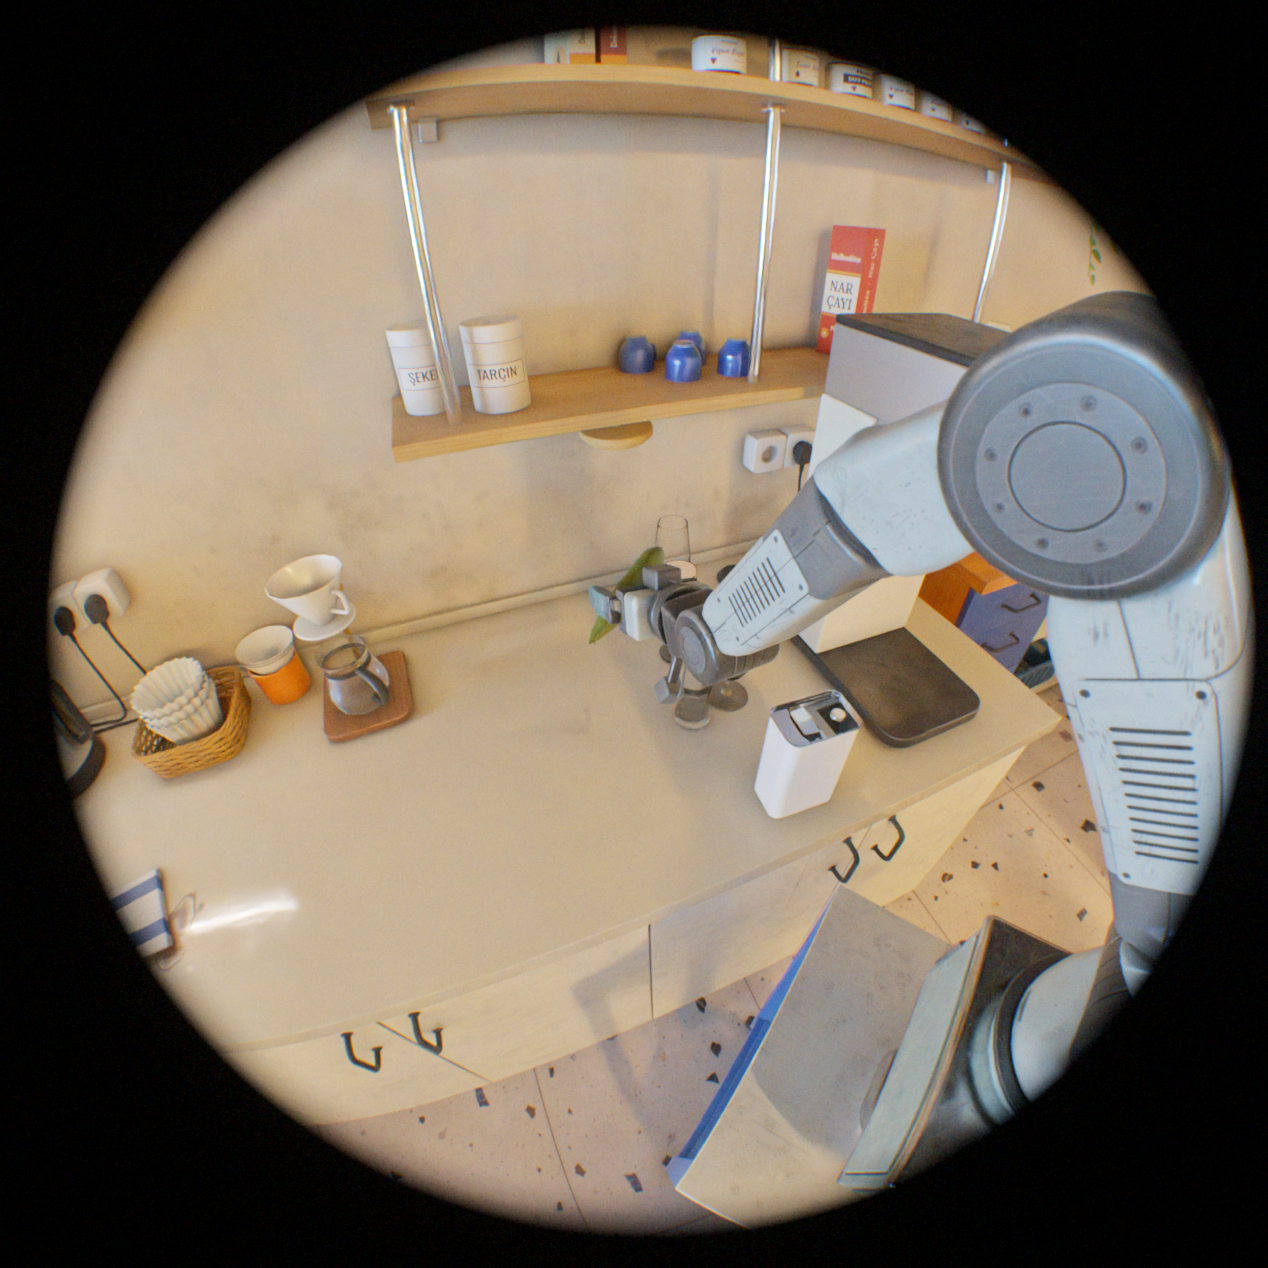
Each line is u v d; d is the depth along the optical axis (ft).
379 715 2.990
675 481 3.745
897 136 2.439
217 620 3.045
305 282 2.236
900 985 1.971
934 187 3.032
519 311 2.707
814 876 3.079
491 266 2.520
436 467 3.052
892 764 2.781
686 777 2.742
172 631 2.956
